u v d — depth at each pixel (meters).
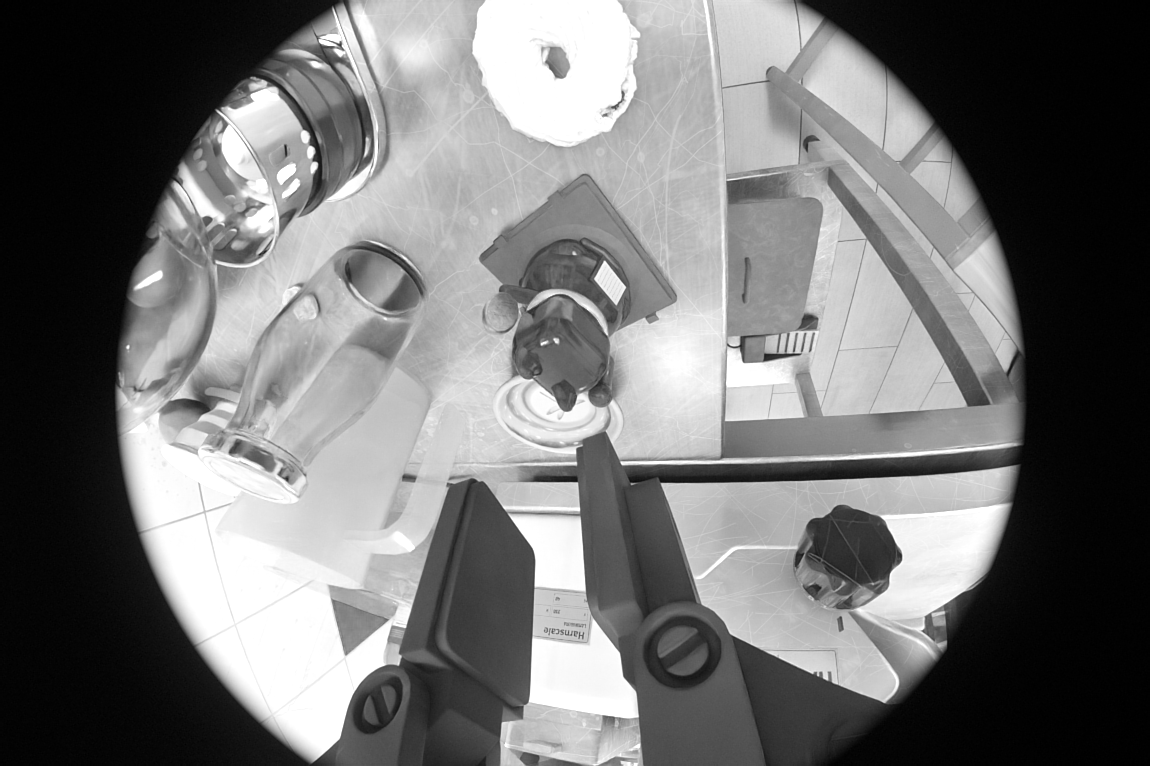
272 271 0.241
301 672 0.659
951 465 0.296
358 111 0.152
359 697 0.054
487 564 0.077
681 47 0.129
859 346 1.240
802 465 0.326
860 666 0.226
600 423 0.300
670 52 0.131
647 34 0.127
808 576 0.239
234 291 0.260
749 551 0.298
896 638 0.222
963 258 0.254
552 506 0.370
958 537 0.294
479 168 0.176
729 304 0.851
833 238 0.793
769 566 0.287
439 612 0.060
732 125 0.825
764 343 0.974
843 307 1.139
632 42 0.125
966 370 0.363
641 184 0.172
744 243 0.737
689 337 0.237
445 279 0.229
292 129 0.122
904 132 0.743
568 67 0.140
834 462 0.316
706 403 0.282
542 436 0.319
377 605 0.874
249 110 0.105
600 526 0.061
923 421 0.306
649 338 0.242
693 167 0.163
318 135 0.134
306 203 0.147
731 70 0.740
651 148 0.159
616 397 0.291
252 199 0.160
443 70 0.145
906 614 0.516
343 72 0.139
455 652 0.057
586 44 0.120
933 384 1.306
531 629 0.083
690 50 0.129
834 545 0.227
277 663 0.616
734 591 0.283
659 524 0.067
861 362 1.290
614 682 0.266
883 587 0.206
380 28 0.132
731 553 0.301
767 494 0.321
